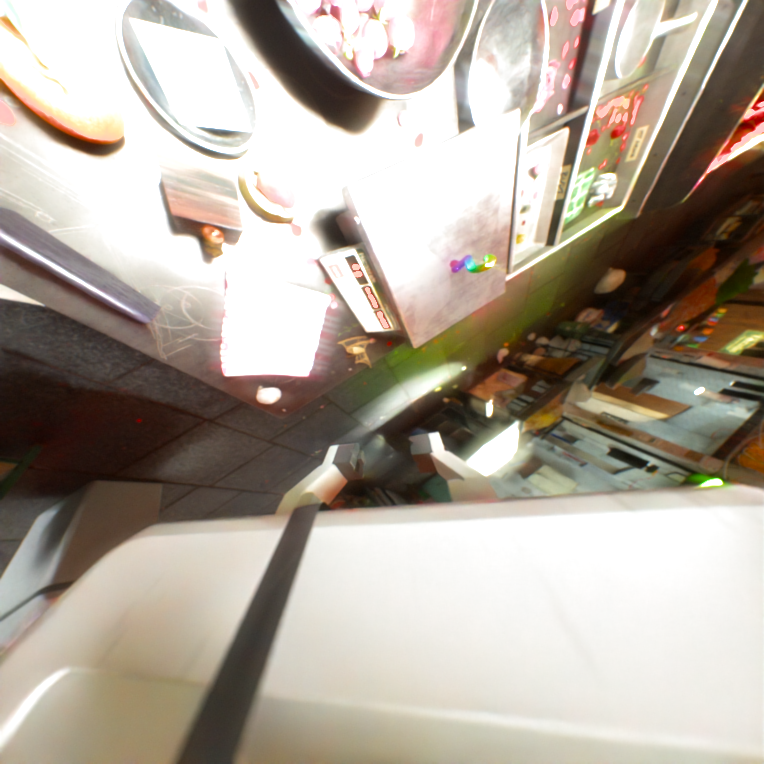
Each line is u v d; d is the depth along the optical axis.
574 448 4.548
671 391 4.195
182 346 0.364
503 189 0.359
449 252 0.380
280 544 0.063
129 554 0.076
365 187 0.261
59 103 0.174
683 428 4.620
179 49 0.202
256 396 0.495
